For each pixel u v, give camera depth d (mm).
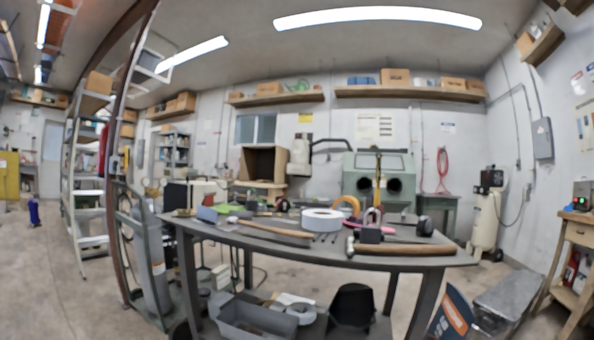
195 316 676
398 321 1070
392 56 2419
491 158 2158
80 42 1174
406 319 1074
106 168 882
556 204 692
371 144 2639
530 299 371
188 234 706
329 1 1576
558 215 460
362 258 433
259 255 2308
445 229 2353
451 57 2067
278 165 2768
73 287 600
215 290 1240
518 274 716
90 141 1740
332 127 3023
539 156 1014
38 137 1505
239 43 2342
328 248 503
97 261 1193
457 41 1701
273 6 1677
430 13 1380
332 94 3045
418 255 425
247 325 795
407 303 1275
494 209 1683
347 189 2308
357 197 2266
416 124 2625
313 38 2241
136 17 1175
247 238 545
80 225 1286
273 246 499
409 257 419
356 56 2567
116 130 909
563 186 591
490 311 545
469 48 1729
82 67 1808
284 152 2963
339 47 2394
